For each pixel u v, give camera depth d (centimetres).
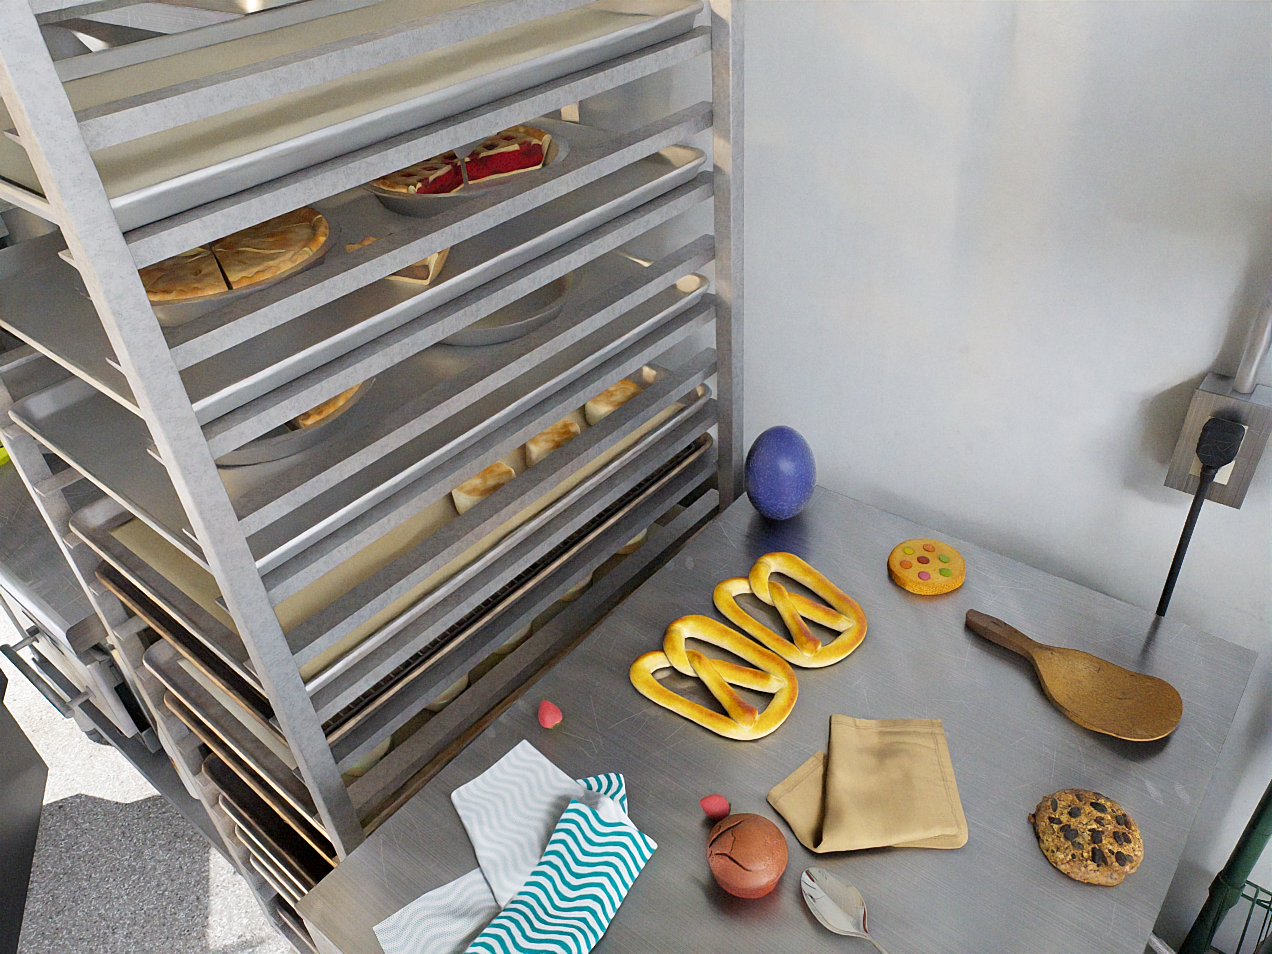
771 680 98.4
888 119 101.7
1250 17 77.9
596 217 96.3
